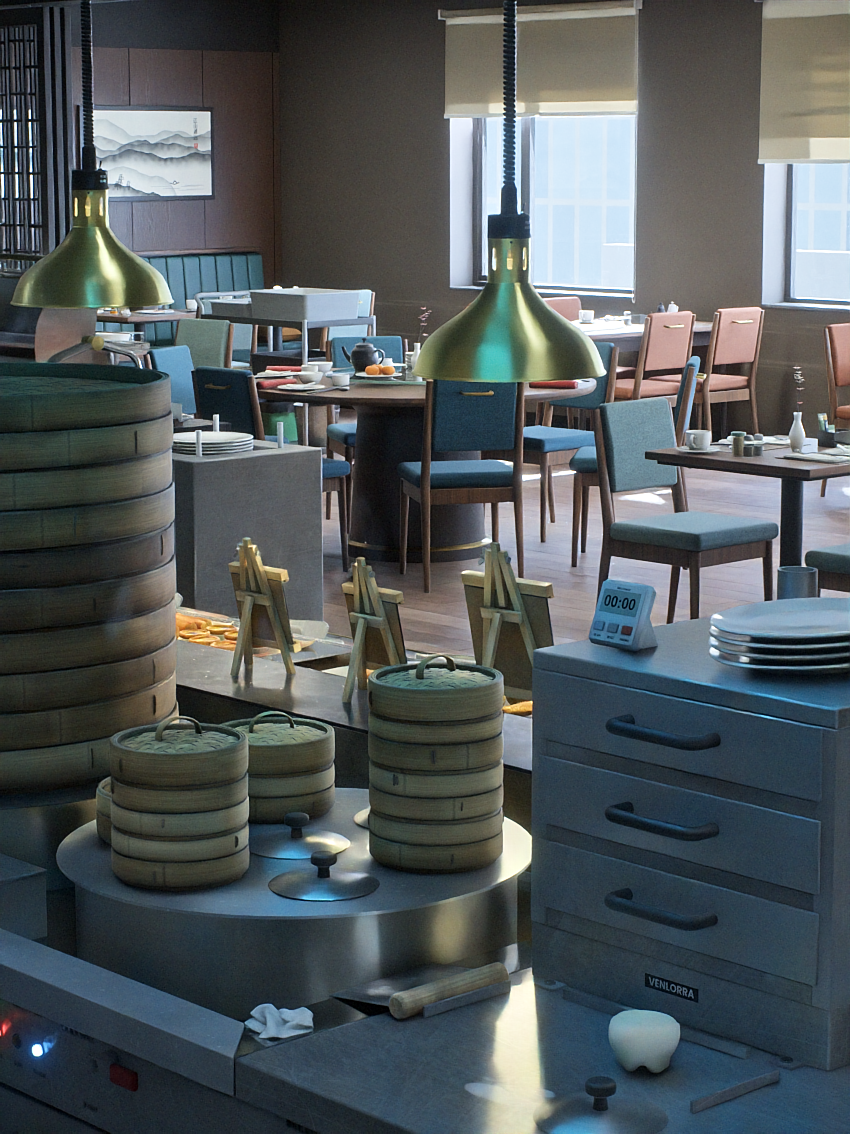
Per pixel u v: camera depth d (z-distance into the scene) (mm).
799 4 14246
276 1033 2477
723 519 8949
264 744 2977
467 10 16105
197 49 17080
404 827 2783
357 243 17191
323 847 2872
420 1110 2291
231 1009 2682
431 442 10167
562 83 15623
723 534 8695
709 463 8357
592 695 2544
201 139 17155
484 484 10288
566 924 2615
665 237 15179
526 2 15795
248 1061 2415
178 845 2712
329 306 13321
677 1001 2513
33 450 3072
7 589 3090
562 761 2586
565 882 2602
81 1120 2729
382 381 10786
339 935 2668
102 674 3168
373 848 2826
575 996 2574
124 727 3211
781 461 8266
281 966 2667
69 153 10519
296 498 7492
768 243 14672
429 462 10173
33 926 2959
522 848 2890
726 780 2427
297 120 17500
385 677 2859
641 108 15203
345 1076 2376
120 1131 2668
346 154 17172
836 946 2366
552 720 2589
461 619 9641
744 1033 2453
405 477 10437
